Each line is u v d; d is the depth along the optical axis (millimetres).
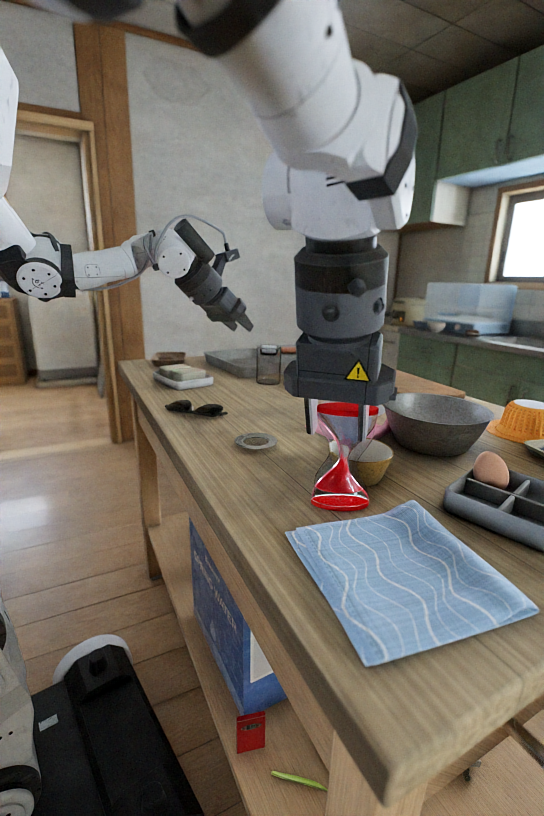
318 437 744
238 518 485
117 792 746
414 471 619
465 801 713
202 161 2603
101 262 807
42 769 794
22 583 1517
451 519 493
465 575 383
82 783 775
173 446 692
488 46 2325
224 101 2562
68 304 4111
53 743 842
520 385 2139
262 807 700
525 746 339
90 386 4281
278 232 2976
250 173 2764
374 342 397
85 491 2190
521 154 2171
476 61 2492
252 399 970
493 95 2263
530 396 2096
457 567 393
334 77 214
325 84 213
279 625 359
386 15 2088
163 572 1276
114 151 2356
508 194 2668
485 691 282
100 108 2265
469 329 2447
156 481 1466
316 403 477
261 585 388
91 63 2188
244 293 2986
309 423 471
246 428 780
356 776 329
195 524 789
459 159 2508
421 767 249
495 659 307
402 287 3551
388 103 252
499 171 2400
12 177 4099
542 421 739
